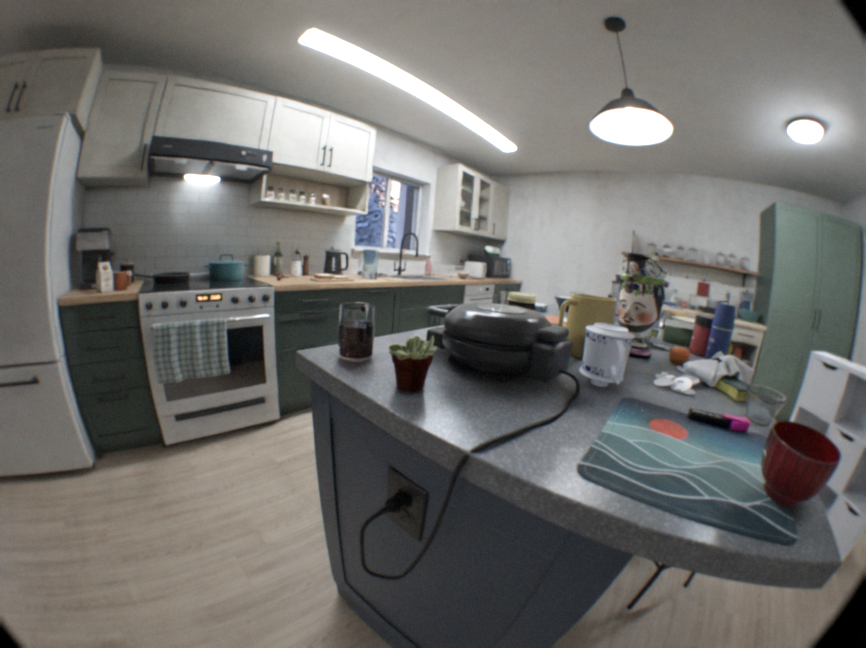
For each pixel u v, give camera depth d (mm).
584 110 1857
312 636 539
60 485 634
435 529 328
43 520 399
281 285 1682
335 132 2044
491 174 4145
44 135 495
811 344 1202
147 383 1180
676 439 301
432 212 3443
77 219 1015
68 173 764
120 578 440
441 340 638
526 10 971
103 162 983
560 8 894
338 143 2085
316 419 592
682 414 366
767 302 1627
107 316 972
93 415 942
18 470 454
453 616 368
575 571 228
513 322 501
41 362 674
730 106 1024
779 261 1461
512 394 468
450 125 2599
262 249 2132
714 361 487
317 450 610
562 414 400
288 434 1688
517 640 269
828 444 99
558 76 1503
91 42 617
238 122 1522
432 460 368
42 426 632
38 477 568
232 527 915
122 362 1071
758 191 1790
